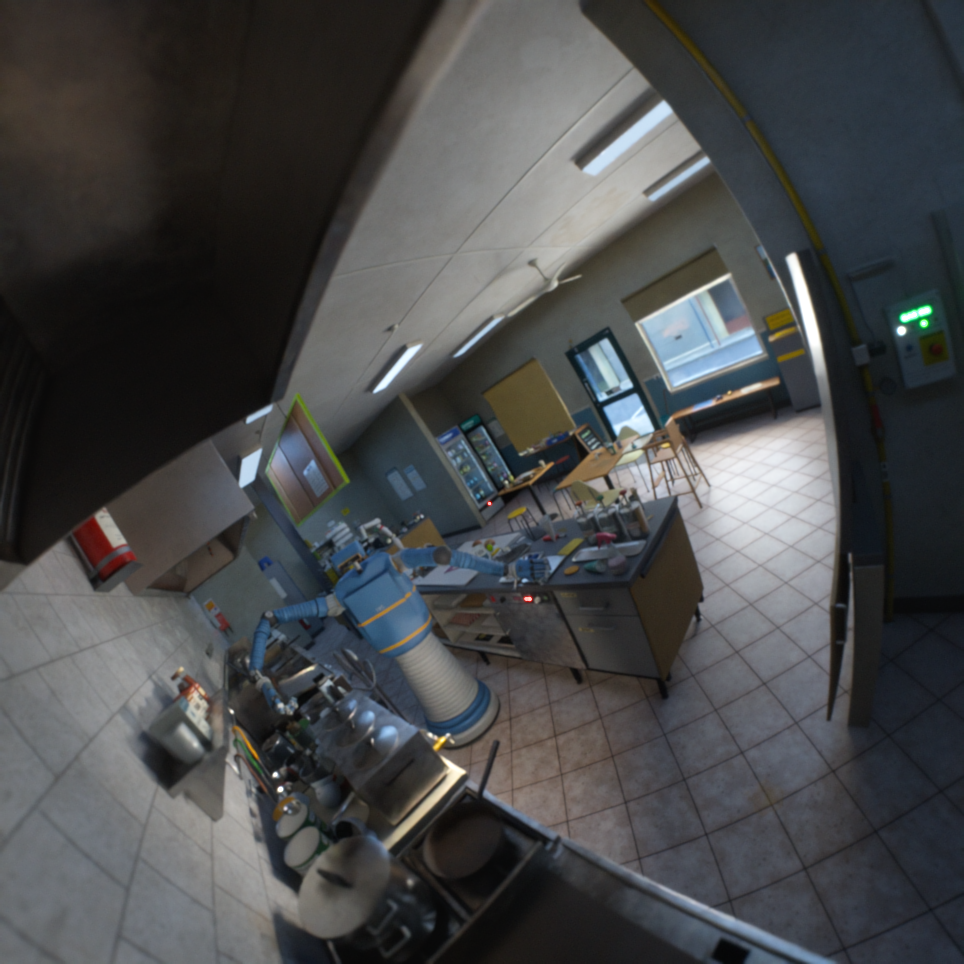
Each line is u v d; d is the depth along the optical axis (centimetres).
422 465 768.7
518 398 683.0
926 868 34.7
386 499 969.9
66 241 38.1
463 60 68.9
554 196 206.1
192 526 205.7
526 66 75.9
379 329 326.3
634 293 397.9
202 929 46.1
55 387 64.8
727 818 103.5
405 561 227.5
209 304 83.1
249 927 57.9
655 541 164.3
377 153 29.1
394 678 411.8
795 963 23.1
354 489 951.1
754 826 92.4
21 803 32.7
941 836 36.1
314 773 141.5
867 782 67.7
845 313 64.2
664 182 215.9
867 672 76.0
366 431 840.4
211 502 211.4
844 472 63.2
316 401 426.6
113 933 29.9
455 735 249.3
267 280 62.9
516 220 227.7
